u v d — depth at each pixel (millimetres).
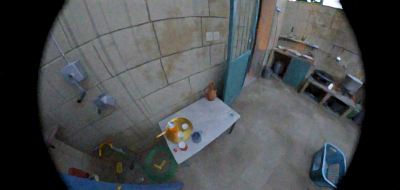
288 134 1116
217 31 866
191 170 939
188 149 748
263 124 1325
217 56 1061
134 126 846
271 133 1187
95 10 272
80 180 89
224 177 854
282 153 936
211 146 1162
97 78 456
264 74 2278
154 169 932
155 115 956
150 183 798
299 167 738
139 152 1087
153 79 747
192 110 1089
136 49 546
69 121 391
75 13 209
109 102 516
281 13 1504
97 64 422
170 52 716
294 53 1696
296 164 778
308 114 1301
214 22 787
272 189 655
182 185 770
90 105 484
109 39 405
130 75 608
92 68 409
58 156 282
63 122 356
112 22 367
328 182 365
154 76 739
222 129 879
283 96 1753
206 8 662
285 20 1678
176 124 949
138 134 930
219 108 1086
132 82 643
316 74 1368
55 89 272
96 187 113
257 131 1251
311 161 733
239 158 1002
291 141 1025
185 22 644
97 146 637
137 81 666
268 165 869
